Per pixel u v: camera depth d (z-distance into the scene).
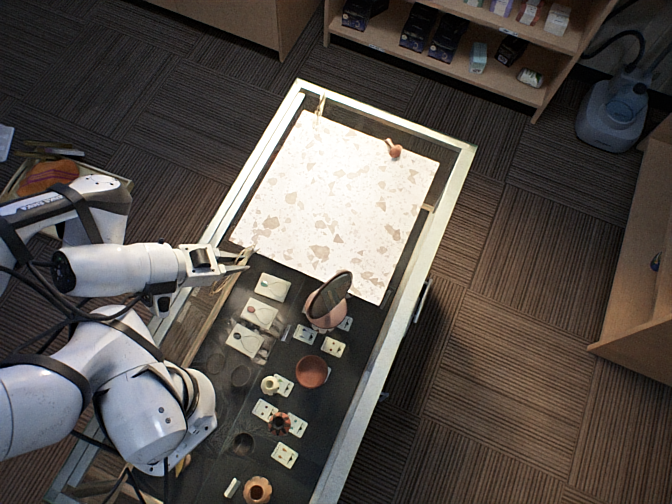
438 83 2.632
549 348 2.117
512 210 2.361
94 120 2.469
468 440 1.967
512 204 2.374
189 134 2.458
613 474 1.938
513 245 2.293
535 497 1.898
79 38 2.662
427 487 1.898
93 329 0.733
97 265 0.768
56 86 2.538
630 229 2.227
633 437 1.993
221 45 2.678
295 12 2.538
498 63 2.530
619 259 2.186
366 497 1.877
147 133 2.451
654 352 1.870
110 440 0.726
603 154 2.500
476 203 2.369
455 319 2.150
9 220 0.683
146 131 2.456
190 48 2.663
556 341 2.130
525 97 2.454
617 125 2.382
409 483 1.901
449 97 2.600
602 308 2.193
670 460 1.965
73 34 2.670
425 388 2.036
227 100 2.543
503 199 2.382
